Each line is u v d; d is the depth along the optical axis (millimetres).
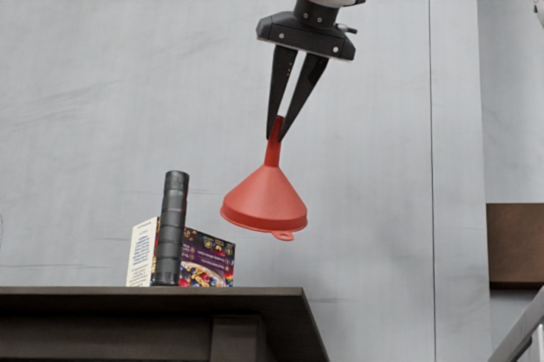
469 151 1495
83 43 1694
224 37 1654
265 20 1211
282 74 1242
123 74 1653
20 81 1680
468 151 1495
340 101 1567
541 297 458
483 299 1393
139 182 1560
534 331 474
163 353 969
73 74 1669
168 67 1645
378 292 1421
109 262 1508
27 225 1557
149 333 980
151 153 1579
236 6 1678
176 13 1691
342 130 1544
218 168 1549
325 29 1211
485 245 1427
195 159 1562
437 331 1383
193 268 1322
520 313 1553
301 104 1267
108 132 1608
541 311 457
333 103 1567
